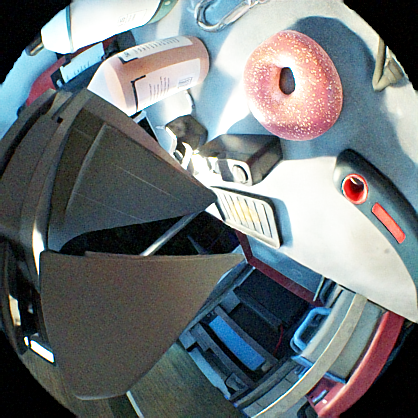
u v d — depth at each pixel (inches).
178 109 10.06
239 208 11.89
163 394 7.66
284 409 2.46
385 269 3.22
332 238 6.07
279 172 6.95
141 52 3.61
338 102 2.45
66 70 6.01
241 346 22.06
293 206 7.44
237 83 5.39
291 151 5.68
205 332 25.61
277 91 3.98
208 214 148.50
